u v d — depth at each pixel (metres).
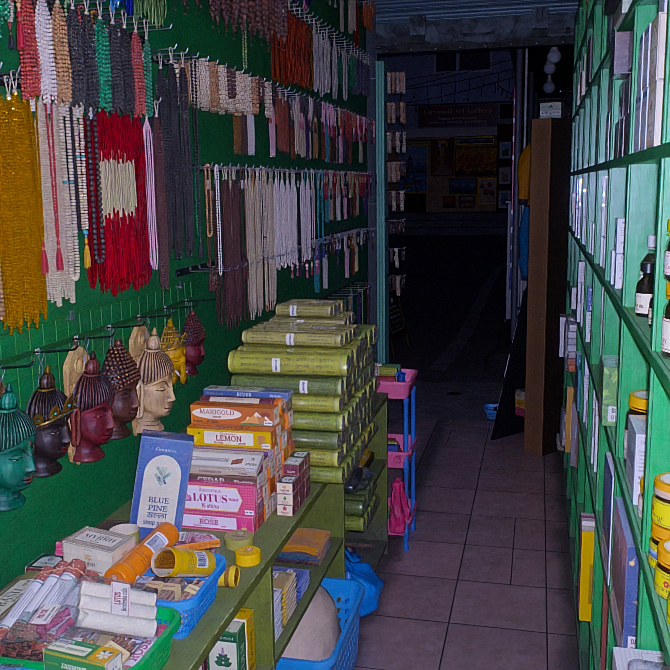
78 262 1.840
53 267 1.834
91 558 1.681
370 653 2.820
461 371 7.022
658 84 1.196
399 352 7.854
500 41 5.084
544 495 4.217
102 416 1.966
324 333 2.433
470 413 5.735
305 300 2.844
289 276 3.770
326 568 2.513
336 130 4.423
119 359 2.103
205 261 2.812
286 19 3.187
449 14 5.121
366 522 2.801
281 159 3.609
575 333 3.655
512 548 3.612
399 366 3.602
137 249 2.114
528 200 6.418
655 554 1.171
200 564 1.692
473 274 11.632
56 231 1.759
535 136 4.603
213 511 2.093
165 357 2.283
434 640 2.894
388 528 3.608
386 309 5.362
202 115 2.755
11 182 1.598
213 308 2.892
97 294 2.126
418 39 5.171
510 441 5.105
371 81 5.285
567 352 4.014
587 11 3.243
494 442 5.090
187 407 2.697
